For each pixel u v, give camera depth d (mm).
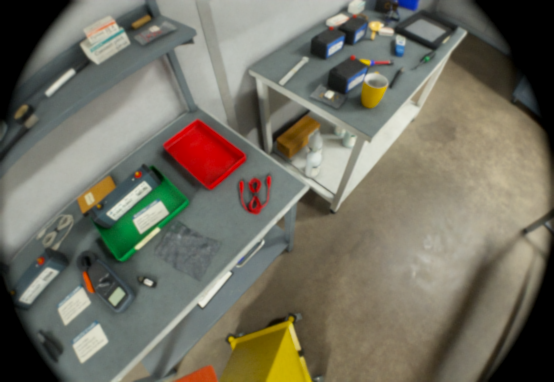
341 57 1108
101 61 547
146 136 935
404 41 1125
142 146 908
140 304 642
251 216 750
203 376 297
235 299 1181
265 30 1050
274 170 826
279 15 1050
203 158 859
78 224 766
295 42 1183
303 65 1088
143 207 779
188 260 690
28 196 691
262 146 1654
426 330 1231
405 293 1331
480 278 1332
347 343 1233
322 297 1350
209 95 1051
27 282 601
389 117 915
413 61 1083
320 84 1020
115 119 795
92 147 787
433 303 1293
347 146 1613
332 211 1579
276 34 1115
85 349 584
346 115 928
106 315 629
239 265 749
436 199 1592
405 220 1535
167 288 660
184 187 811
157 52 552
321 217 1575
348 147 1619
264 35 1065
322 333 1264
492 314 1228
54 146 682
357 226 1534
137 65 536
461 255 1406
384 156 1775
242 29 957
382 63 1059
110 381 549
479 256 1394
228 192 794
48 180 723
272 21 1044
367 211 1578
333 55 1117
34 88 522
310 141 1447
